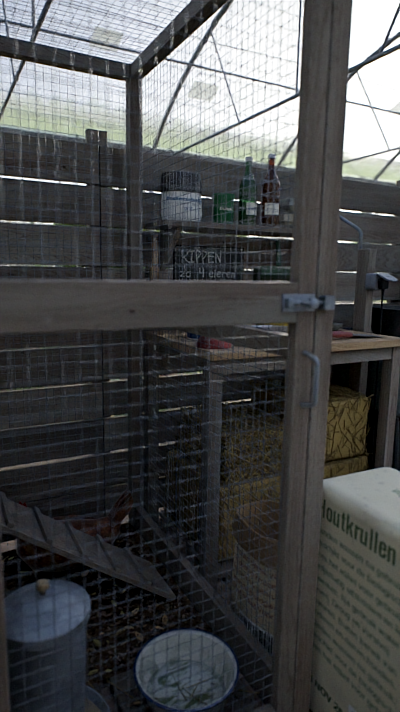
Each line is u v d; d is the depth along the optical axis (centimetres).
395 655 98.0
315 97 91.4
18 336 184.9
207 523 167.4
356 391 207.7
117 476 212.7
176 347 178.4
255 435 179.2
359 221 254.1
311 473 105.9
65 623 98.1
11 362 185.1
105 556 158.1
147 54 166.8
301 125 92.8
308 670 115.2
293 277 97.6
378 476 120.6
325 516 115.0
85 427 202.5
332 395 203.2
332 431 197.2
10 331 72.9
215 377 159.9
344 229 250.3
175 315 85.0
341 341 184.6
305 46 90.5
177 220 185.6
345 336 190.8
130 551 174.7
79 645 101.8
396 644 97.6
